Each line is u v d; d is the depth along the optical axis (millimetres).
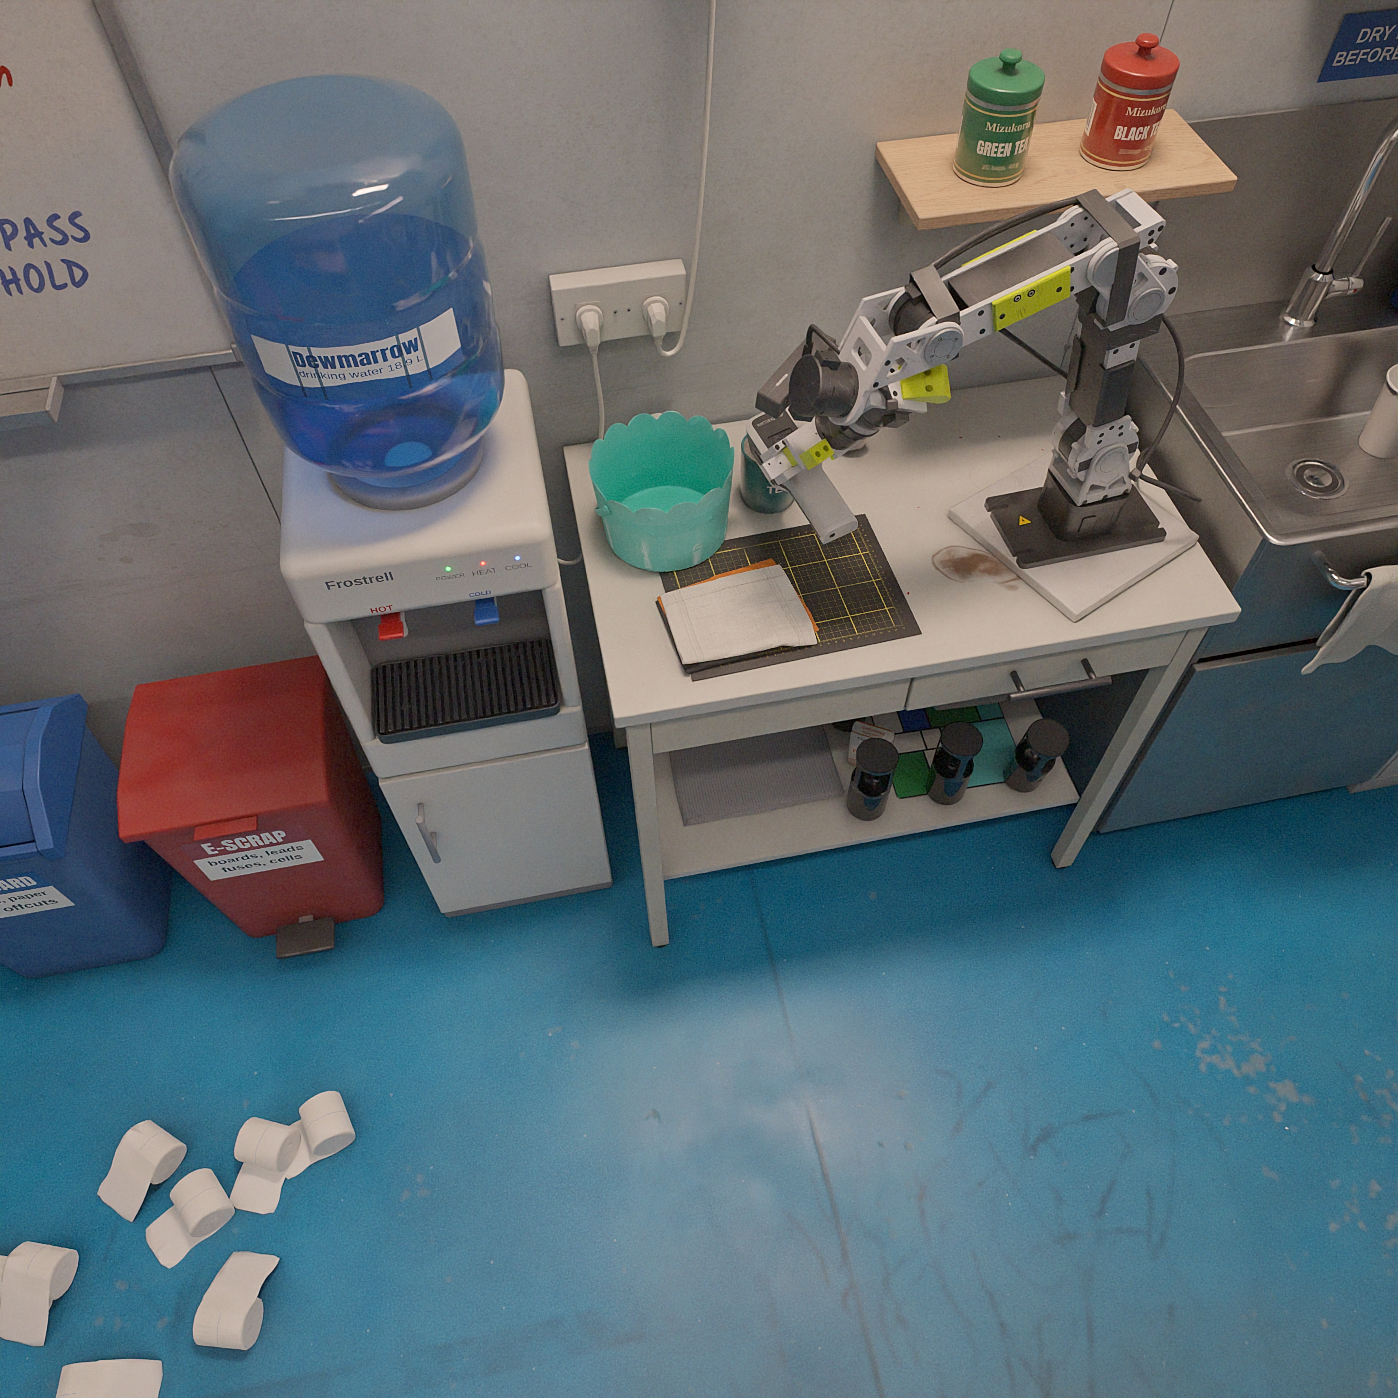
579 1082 1812
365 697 1470
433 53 1150
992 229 1098
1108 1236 1666
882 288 1499
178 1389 1563
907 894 2003
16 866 1604
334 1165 1740
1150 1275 1634
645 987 1906
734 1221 1685
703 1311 1614
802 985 1904
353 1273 1649
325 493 1276
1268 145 1429
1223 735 1752
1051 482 1422
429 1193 1714
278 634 1807
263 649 1829
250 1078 1822
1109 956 1928
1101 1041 1841
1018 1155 1736
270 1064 1835
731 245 1401
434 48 1146
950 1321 1602
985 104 1192
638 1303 1621
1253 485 1418
